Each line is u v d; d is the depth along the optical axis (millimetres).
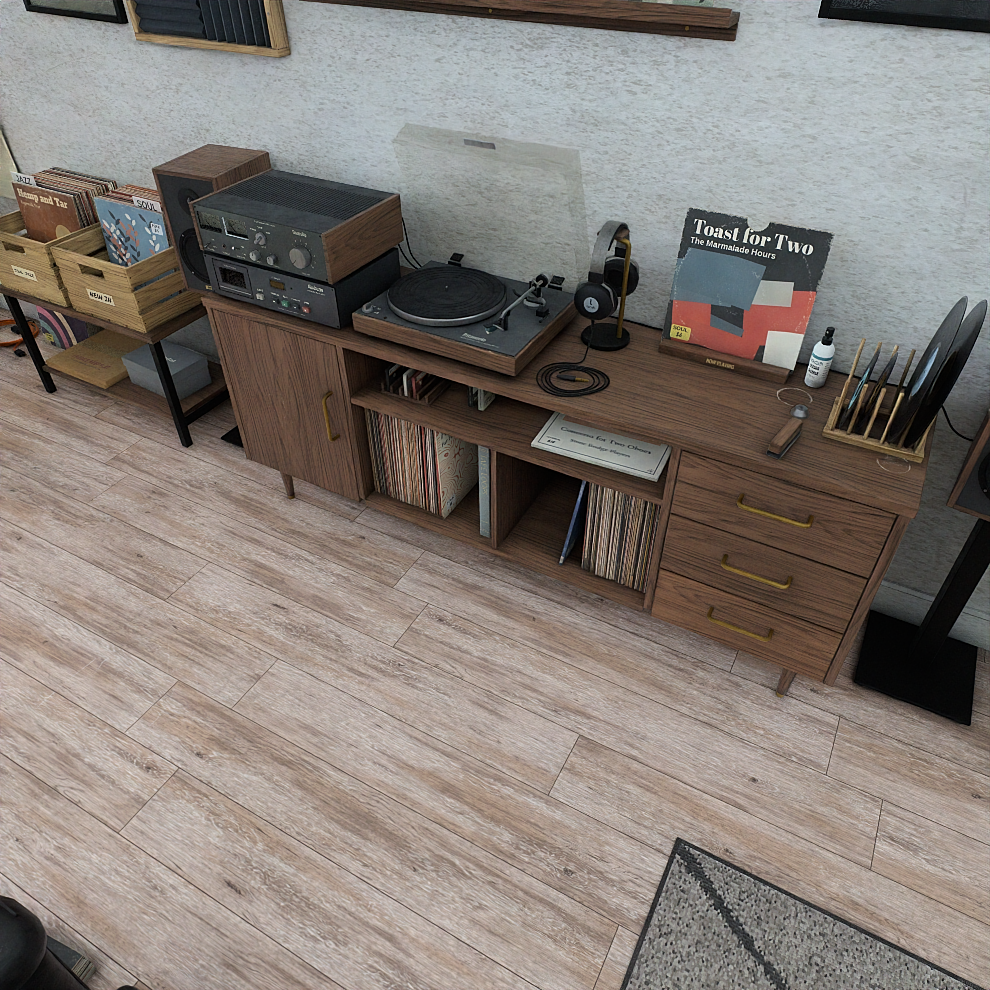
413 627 2120
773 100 1573
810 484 1488
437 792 1751
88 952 1500
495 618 2143
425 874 1612
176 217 2212
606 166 1821
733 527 1644
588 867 1622
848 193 1604
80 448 2751
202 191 2120
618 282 1859
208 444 2767
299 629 2115
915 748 1833
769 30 1508
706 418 1630
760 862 1629
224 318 2081
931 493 1893
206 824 1695
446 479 2119
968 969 1474
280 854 1644
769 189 1674
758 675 1995
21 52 2567
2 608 2176
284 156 2276
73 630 2114
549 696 1947
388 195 1948
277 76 2127
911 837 1669
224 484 2594
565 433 1881
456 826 1690
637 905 1564
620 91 1709
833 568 1580
